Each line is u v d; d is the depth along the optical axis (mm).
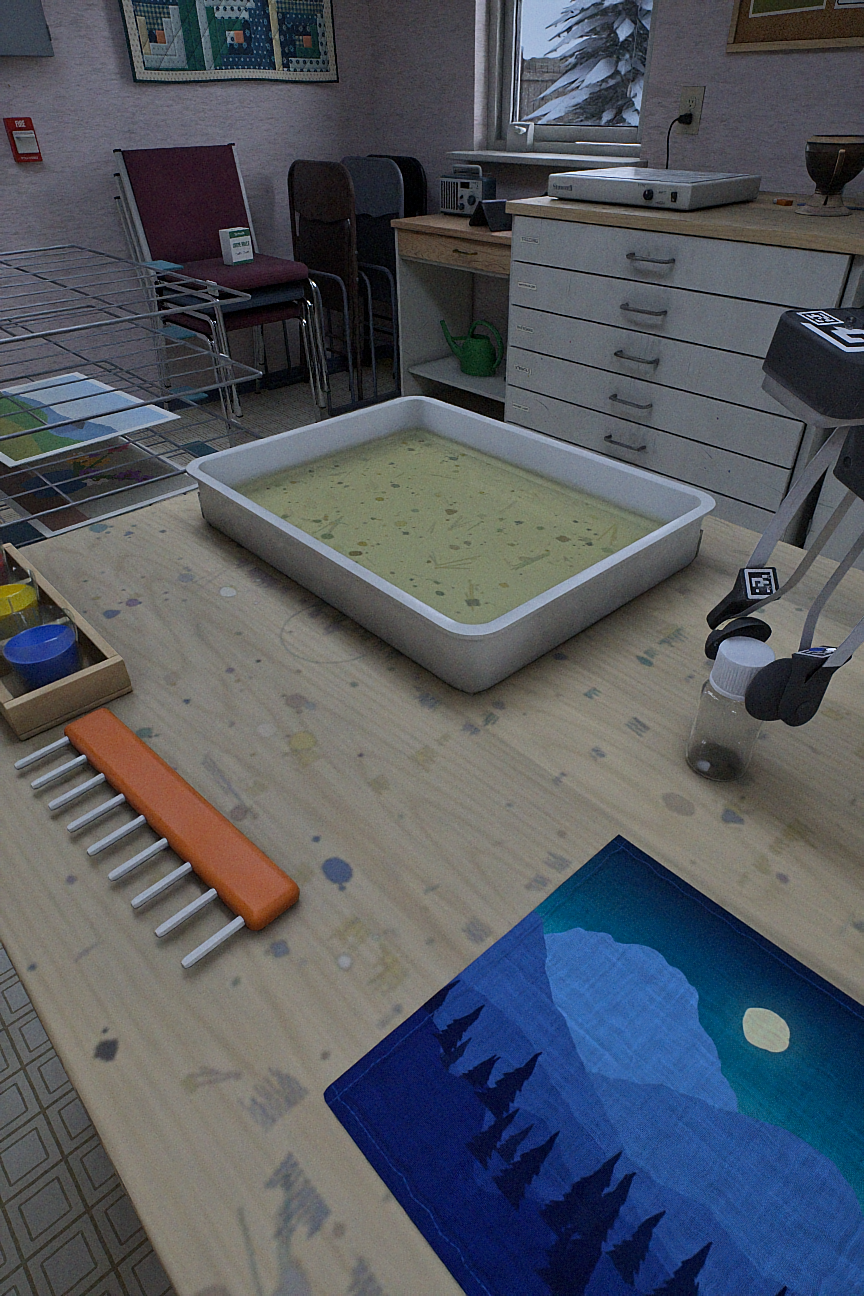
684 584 666
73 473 1334
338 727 520
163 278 2839
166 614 636
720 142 2355
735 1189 298
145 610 641
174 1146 314
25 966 379
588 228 2019
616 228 1960
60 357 2914
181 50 2737
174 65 2744
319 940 389
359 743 507
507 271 2627
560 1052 342
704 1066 336
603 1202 295
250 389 3511
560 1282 276
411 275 3074
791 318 304
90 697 532
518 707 535
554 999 361
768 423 1875
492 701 541
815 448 1866
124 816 458
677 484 693
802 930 391
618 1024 352
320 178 2975
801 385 302
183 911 393
